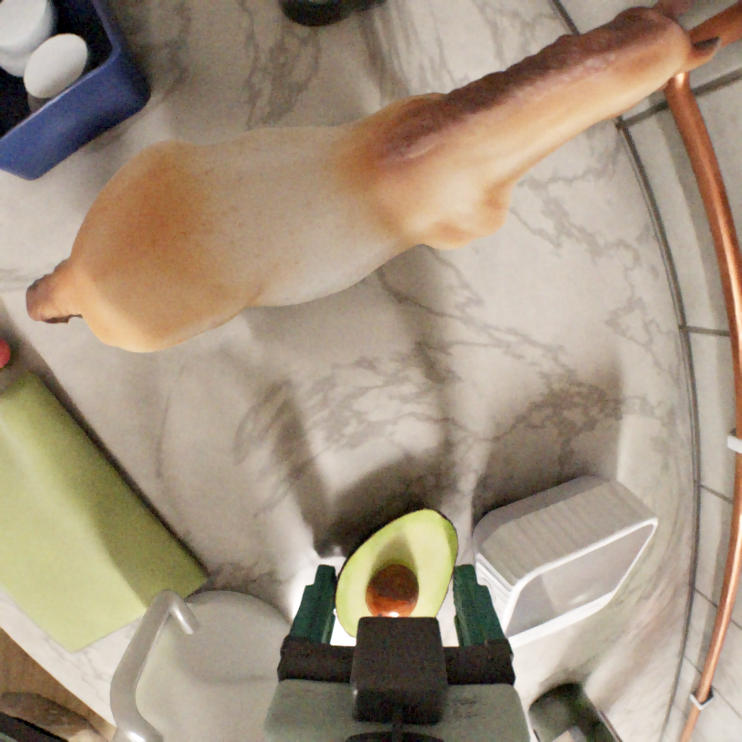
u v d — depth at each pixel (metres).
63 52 0.118
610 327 0.204
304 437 0.224
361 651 0.121
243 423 0.220
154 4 0.134
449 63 0.152
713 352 0.184
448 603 0.271
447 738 0.102
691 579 0.292
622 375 0.215
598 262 0.190
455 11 0.138
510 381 0.215
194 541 0.246
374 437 0.225
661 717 0.402
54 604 0.256
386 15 0.141
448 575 0.220
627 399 0.220
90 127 0.147
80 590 0.251
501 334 0.206
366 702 0.109
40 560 0.244
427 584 0.220
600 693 0.343
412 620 0.133
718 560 0.243
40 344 0.199
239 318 0.200
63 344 0.200
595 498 0.203
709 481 0.232
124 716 0.128
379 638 0.126
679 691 0.359
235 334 0.203
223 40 0.146
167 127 0.163
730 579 0.210
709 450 0.222
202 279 0.079
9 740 0.335
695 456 0.241
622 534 0.177
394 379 0.214
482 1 0.134
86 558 0.236
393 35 0.146
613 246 0.186
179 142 0.071
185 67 0.151
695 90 0.099
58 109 0.122
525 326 0.204
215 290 0.081
